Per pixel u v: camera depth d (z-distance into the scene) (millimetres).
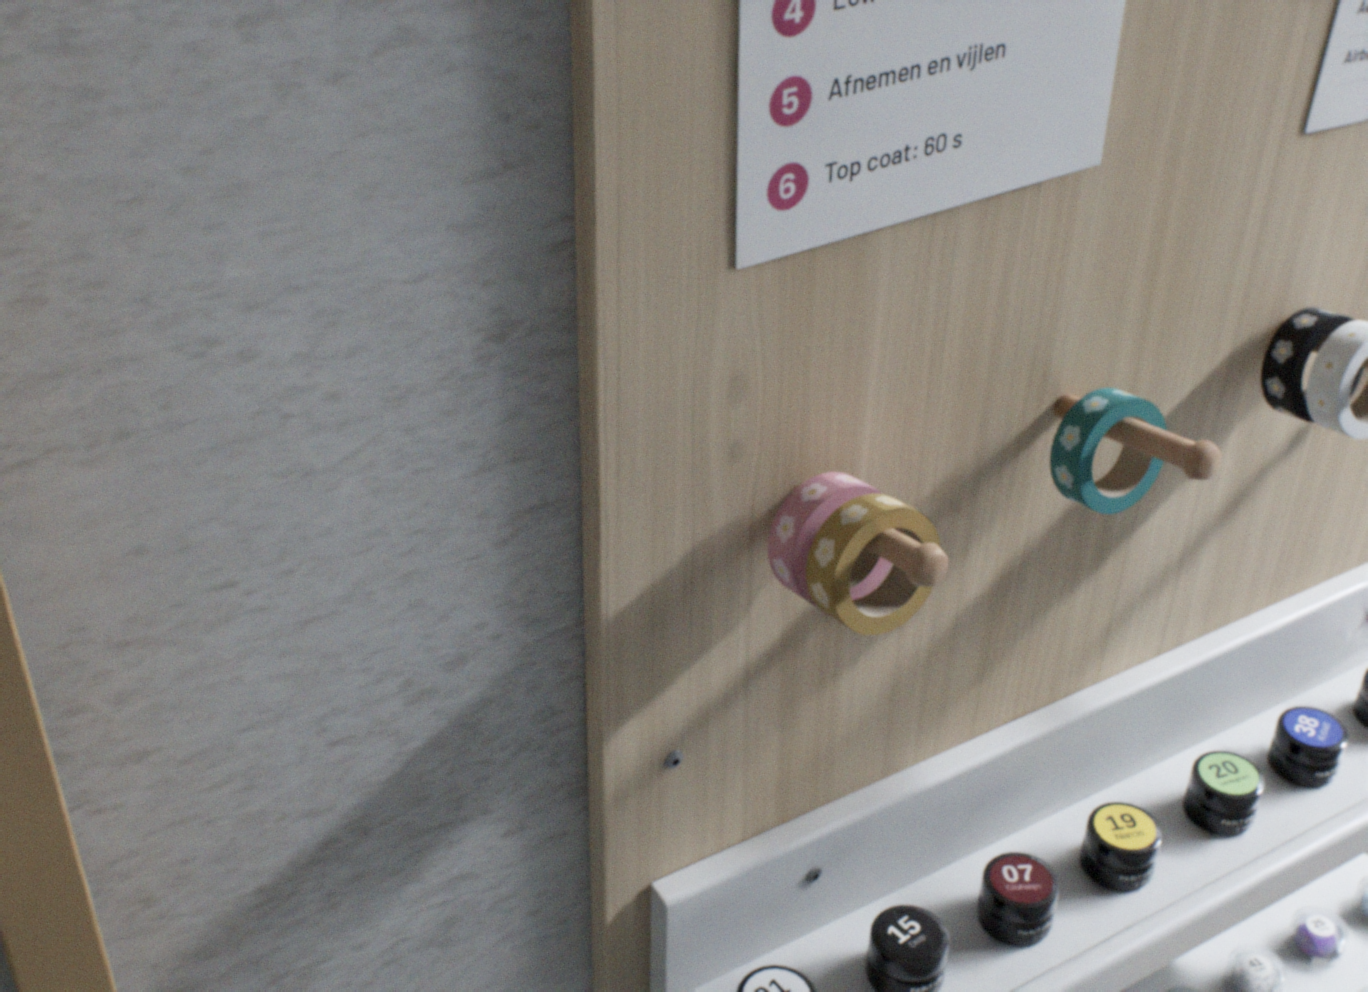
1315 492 742
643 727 576
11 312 394
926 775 674
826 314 523
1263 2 559
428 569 504
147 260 406
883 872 685
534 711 560
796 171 485
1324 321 638
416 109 424
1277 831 730
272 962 554
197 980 539
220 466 446
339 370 451
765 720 611
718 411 519
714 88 456
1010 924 667
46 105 375
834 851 657
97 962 457
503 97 436
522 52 432
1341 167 630
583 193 456
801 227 497
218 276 418
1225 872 709
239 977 549
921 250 531
